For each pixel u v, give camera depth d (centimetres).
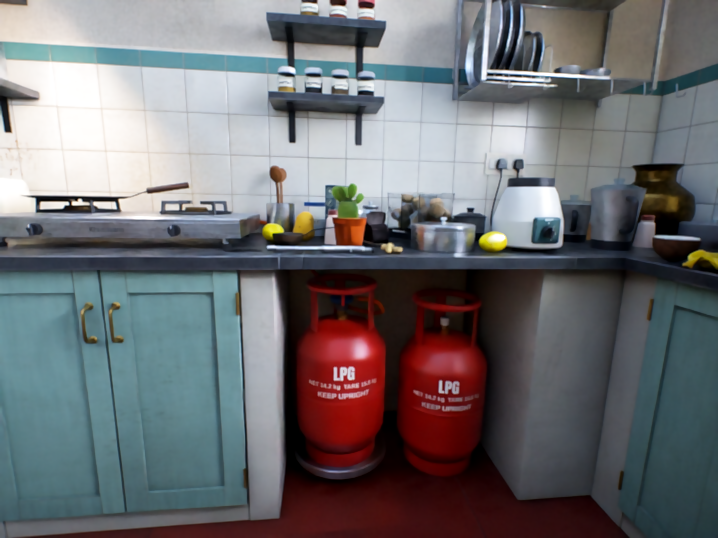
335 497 122.7
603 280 110.9
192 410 103.1
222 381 101.7
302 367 123.9
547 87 128.7
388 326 165.3
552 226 108.0
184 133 141.2
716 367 84.4
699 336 88.1
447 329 134.5
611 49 153.3
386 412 172.0
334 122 146.4
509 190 115.4
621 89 139.4
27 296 92.8
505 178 158.2
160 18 133.7
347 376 118.2
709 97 139.7
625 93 157.1
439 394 124.2
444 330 133.8
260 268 94.6
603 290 111.6
